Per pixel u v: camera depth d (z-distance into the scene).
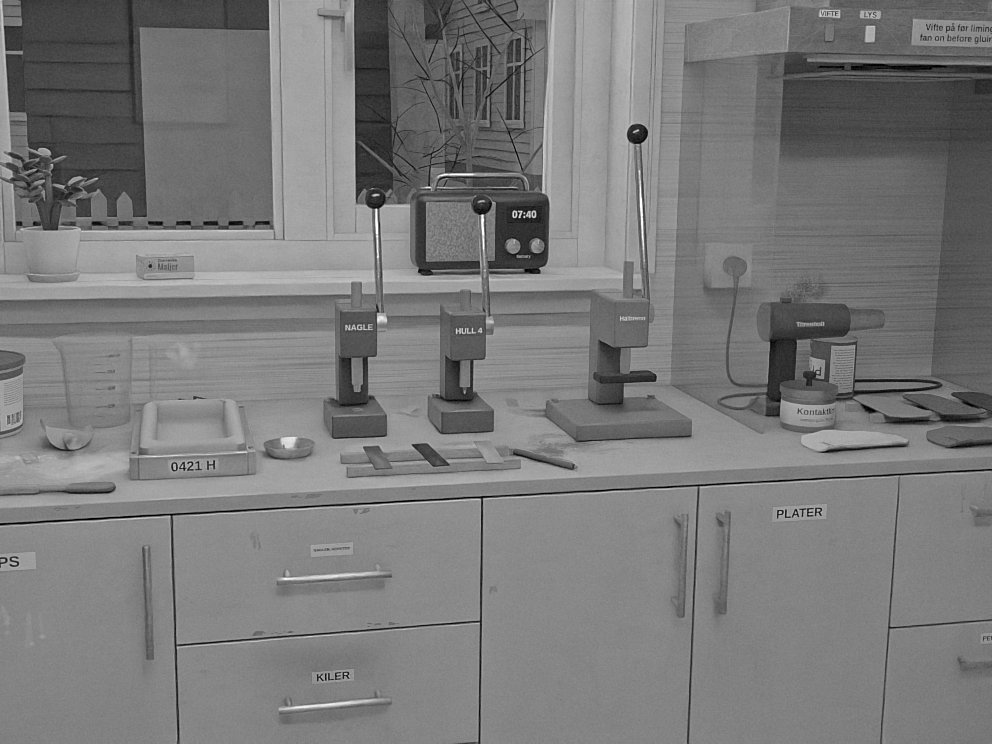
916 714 2.135
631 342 2.150
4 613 1.762
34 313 2.285
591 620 1.968
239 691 1.859
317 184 2.486
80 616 1.787
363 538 1.860
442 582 1.900
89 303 2.303
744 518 1.996
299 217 2.489
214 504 1.801
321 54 2.443
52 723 1.805
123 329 2.334
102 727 1.823
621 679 1.998
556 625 1.956
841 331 2.339
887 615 2.087
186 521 1.796
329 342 2.425
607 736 2.010
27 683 1.787
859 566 2.058
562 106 2.582
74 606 1.782
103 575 1.784
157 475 1.874
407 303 2.435
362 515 1.853
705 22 2.371
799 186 2.586
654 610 1.989
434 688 1.928
